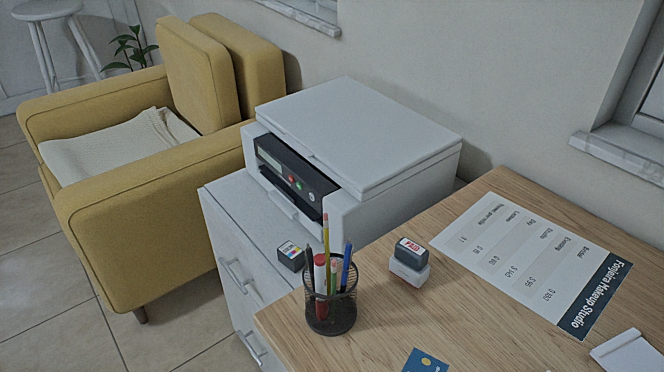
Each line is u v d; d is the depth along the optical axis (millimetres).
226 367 1415
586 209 874
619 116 832
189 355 1449
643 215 789
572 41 770
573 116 821
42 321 1559
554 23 782
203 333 1512
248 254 952
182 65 1492
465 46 952
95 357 1448
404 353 637
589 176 842
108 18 2820
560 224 841
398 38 1103
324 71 1425
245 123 1443
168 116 1754
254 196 1074
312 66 1470
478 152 1040
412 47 1077
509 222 846
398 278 745
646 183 764
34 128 1557
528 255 779
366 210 855
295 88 1621
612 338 639
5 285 1687
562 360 626
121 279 1321
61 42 2726
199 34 1434
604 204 840
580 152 838
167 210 1297
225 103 1434
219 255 1200
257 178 1100
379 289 727
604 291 717
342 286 667
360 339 656
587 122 805
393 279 743
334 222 850
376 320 681
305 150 917
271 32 1601
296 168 926
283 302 710
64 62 2790
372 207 863
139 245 1298
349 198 848
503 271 752
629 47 721
